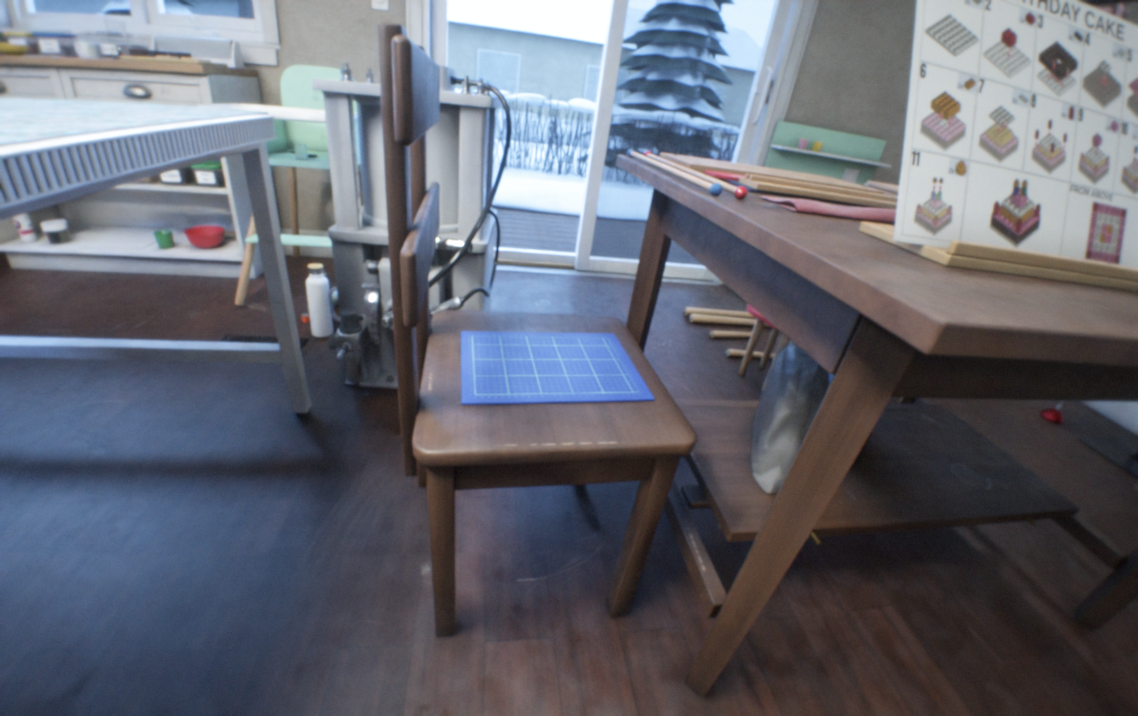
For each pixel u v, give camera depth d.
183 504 0.936
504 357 0.756
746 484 0.879
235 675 0.678
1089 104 0.464
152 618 0.729
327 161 1.651
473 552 0.936
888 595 0.952
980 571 1.031
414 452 0.560
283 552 0.876
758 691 0.757
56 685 0.619
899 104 2.309
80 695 0.615
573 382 0.715
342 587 0.832
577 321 0.925
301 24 1.828
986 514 0.875
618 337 0.883
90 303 1.627
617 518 1.061
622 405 0.682
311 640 0.743
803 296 0.532
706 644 0.688
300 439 1.156
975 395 0.473
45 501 0.886
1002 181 0.456
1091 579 1.036
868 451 1.020
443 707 0.685
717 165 0.912
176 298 1.743
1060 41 0.447
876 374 0.422
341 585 0.835
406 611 0.810
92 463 0.991
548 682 0.736
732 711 0.725
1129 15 1.729
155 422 1.136
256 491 0.995
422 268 0.500
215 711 0.633
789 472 0.509
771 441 0.858
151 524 0.883
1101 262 0.497
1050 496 0.947
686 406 1.097
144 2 1.790
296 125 1.804
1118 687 0.799
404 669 0.725
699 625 0.853
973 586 0.991
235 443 1.113
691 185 0.702
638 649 0.801
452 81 1.178
